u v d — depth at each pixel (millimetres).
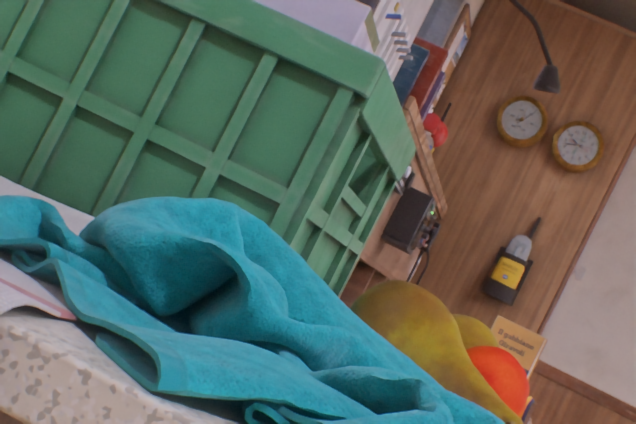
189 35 589
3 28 612
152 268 369
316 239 633
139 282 370
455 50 3155
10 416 268
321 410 292
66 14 607
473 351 716
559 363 3633
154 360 290
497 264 3173
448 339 578
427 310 585
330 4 613
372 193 745
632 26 3560
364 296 601
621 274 3637
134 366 278
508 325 2643
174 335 301
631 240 3646
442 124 2987
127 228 376
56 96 602
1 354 266
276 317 354
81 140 596
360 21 609
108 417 260
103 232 385
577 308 3646
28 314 293
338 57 572
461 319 769
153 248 366
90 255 391
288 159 577
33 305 283
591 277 3651
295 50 576
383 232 2253
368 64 569
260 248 437
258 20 582
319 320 423
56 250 356
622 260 3643
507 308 3211
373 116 609
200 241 361
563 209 3222
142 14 600
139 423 259
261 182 573
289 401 285
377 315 585
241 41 589
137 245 368
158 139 585
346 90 571
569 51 3277
